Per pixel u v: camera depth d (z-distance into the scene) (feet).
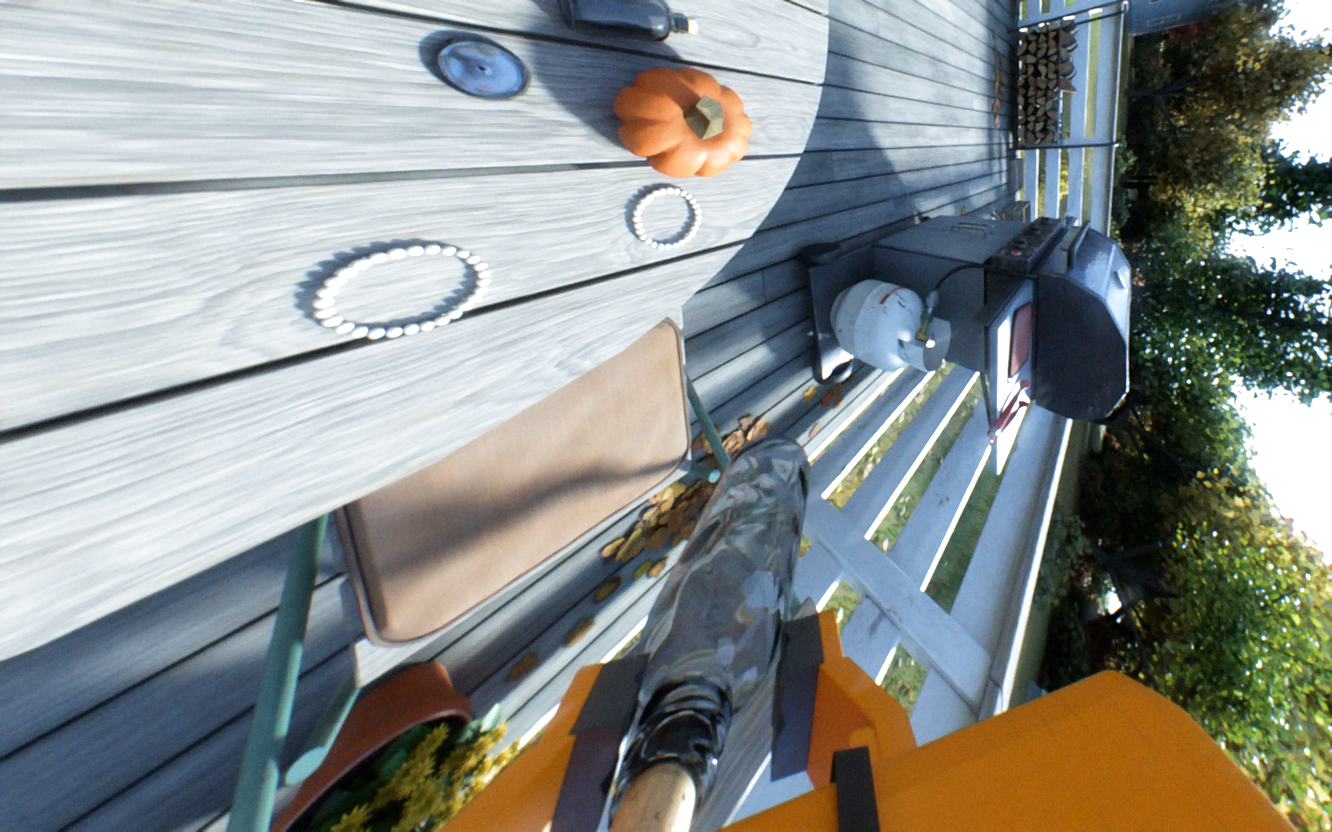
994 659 2.546
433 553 1.192
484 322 0.832
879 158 5.627
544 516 1.416
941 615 2.856
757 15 1.367
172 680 1.555
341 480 0.690
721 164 1.104
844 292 4.368
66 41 0.493
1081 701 0.224
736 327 3.725
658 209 1.123
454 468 1.215
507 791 0.181
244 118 0.594
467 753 1.760
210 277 0.580
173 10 0.546
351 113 0.674
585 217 0.974
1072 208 11.411
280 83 0.617
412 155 0.734
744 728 1.251
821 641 0.279
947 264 4.106
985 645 2.731
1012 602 2.856
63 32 0.491
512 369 0.875
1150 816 0.173
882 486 4.078
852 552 3.341
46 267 0.491
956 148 8.020
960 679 2.507
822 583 3.184
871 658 2.696
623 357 1.614
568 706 0.221
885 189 5.815
